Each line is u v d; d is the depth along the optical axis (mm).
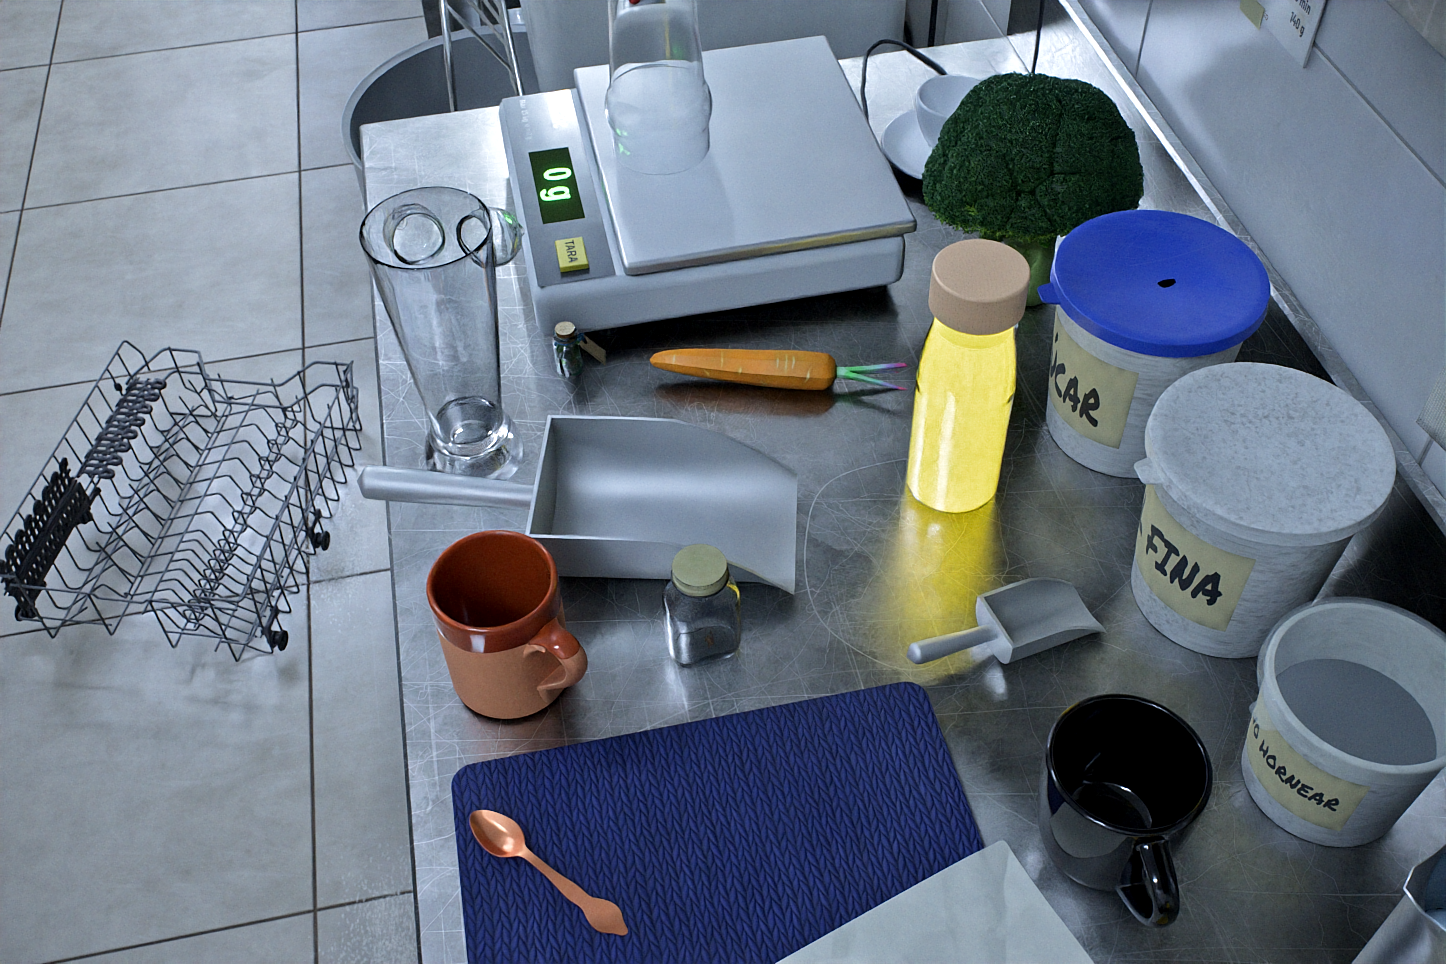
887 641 940
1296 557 836
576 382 1112
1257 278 957
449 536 1010
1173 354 921
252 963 1723
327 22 3173
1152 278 961
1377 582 943
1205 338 919
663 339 1142
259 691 1986
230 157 2839
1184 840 773
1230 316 934
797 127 1198
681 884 824
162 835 1841
